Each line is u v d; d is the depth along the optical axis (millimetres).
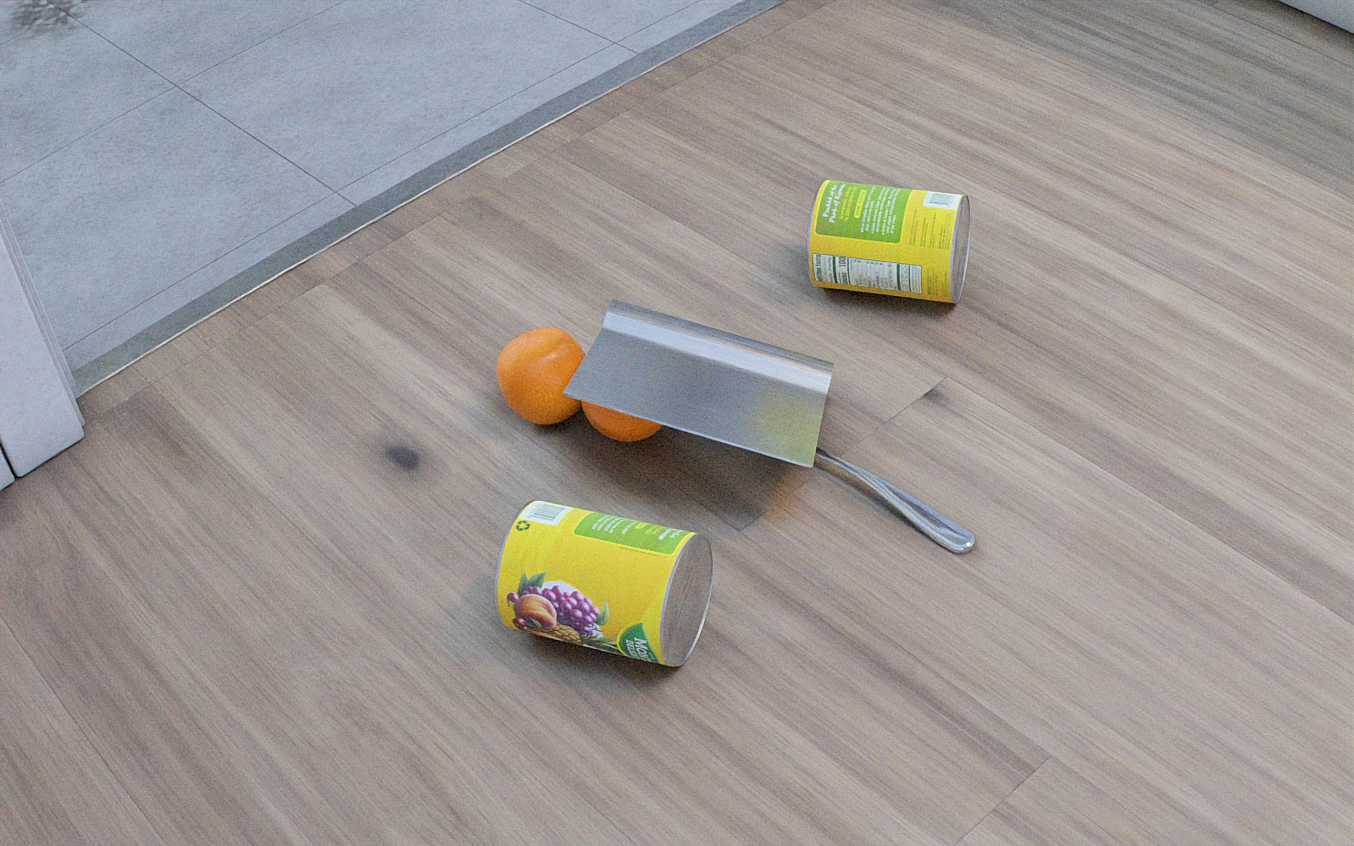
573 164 1308
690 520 1004
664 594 871
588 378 973
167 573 1022
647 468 1042
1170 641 890
